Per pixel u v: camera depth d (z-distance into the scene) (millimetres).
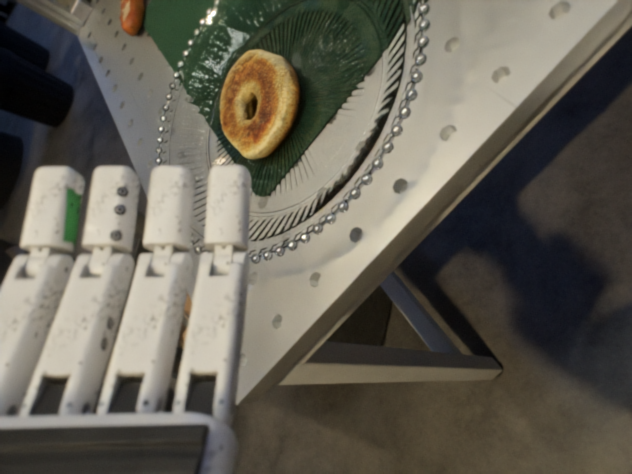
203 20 505
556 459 838
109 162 2259
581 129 951
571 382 852
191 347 128
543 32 301
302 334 362
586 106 956
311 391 1199
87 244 147
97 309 135
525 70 302
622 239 859
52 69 3127
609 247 868
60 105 2717
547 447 851
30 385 123
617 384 810
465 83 327
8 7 4314
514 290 952
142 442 100
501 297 965
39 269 143
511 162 1023
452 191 332
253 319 398
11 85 2482
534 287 930
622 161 891
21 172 3000
